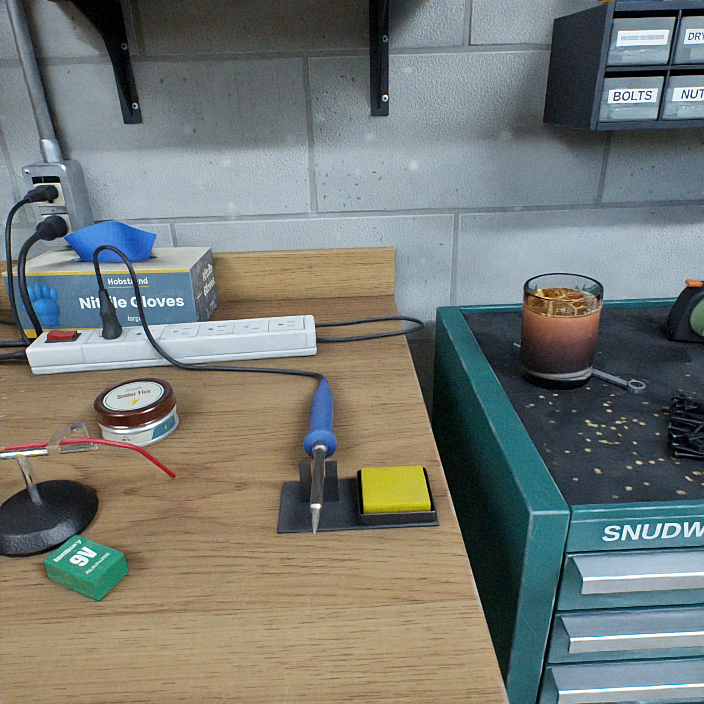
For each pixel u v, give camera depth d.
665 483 0.460
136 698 0.287
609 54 0.610
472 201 0.784
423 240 0.806
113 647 0.314
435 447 0.477
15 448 0.345
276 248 0.803
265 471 0.453
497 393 0.585
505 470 0.487
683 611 0.473
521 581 0.455
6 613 0.336
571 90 0.645
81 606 0.339
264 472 0.452
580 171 0.772
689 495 0.446
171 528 0.397
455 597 0.338
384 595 0.340
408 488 0.403
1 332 0.733
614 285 0.847
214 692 0.289
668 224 0.808
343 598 0.339
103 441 0.353
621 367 0.645
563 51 0.663
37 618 0.332
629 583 0.425
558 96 0.683
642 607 0.478
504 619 0.510
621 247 0.821
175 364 0.616
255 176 0.759
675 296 0.858
